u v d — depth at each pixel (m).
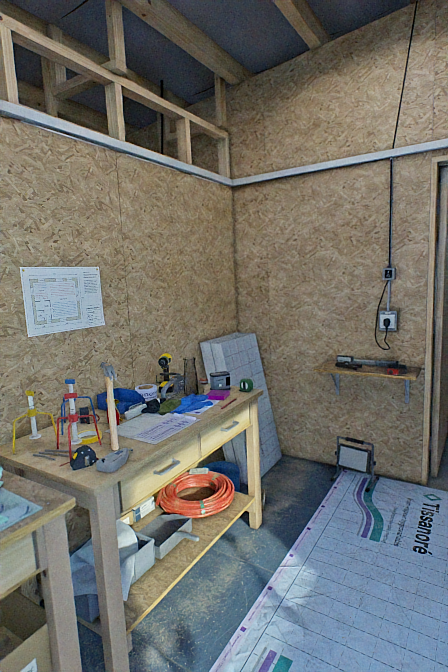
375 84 2.461
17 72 2.639
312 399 2.994
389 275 2.528
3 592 1.043
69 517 1.938
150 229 2.334
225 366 2.702
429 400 2.581
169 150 3.336
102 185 2.024
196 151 3.201
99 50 2.543
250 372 2.957
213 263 2.907
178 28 2.296
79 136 1.877
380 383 2.715
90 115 3.246
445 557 1.991
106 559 1.326
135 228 2.232
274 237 2.960
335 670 1.452
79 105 3.154
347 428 2.885
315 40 2.528
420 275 2.488
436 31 2.260
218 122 2.873
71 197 1.874
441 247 2.514
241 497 2.248
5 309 1.632
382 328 2.603
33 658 1.199
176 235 2.537
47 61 2.351
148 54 2.624
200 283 2.780
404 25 2.336
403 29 2.342
